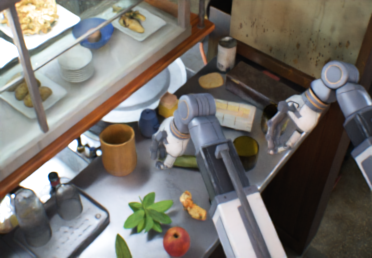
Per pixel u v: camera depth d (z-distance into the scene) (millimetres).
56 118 1263
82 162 1673
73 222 1296
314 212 2001
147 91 1922
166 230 1290
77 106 1366
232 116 1519
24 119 1170
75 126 1314
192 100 1047
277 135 1225
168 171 1426
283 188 2079
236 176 922
